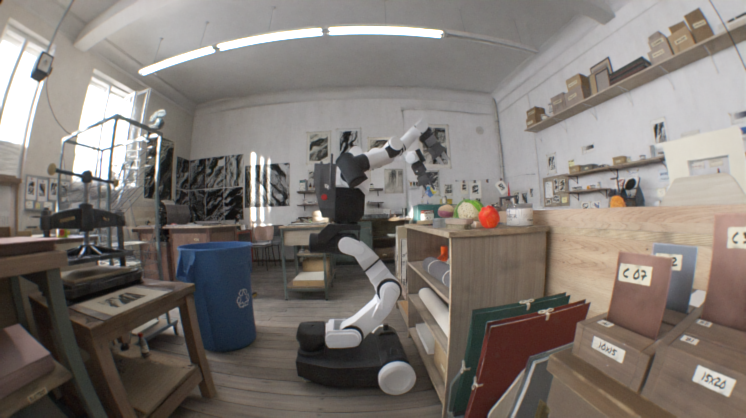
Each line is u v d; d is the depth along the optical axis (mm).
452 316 1003
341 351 1470
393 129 5932
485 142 6083
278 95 5658
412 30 2887
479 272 1010
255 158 5720
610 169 2653
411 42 3982
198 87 4599
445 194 6005
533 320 690
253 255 5715
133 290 841
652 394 128
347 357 1396
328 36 3718
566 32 2949
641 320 208
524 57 4068
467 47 4023
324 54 4261
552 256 1046
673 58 1152
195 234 2899
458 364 1006
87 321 448
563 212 964
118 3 1464
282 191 5762
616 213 665
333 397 1225
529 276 1027
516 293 1023
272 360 1588
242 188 5697
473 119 6065
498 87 5470
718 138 257
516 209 1072
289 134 5774
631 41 1832
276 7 2820
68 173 589
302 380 1378
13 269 157
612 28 2068
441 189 6002
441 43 3969
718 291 111
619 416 144
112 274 802
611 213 689
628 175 2467
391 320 2377
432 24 3445
